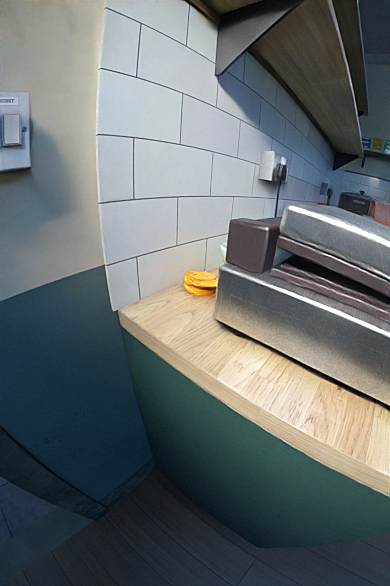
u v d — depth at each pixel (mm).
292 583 405
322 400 237
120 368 455
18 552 386
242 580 436
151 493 746
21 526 476
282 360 299
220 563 499
